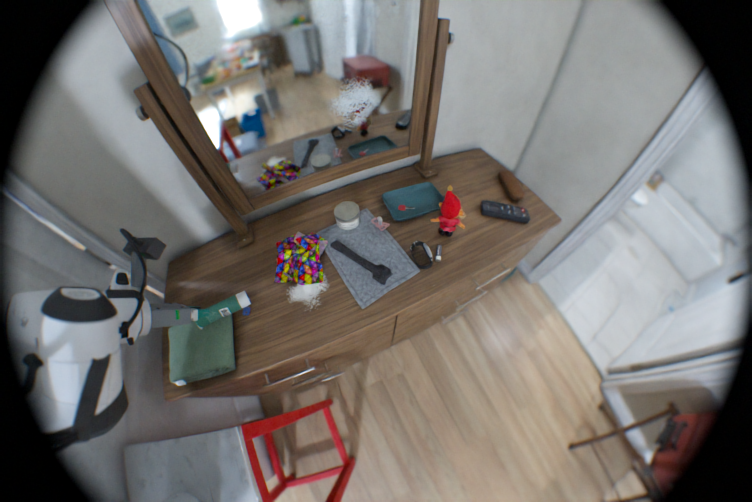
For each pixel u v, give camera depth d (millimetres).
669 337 708
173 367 386
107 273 469
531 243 691
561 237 1042
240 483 267
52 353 89
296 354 452
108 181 345
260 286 550
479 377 1101
